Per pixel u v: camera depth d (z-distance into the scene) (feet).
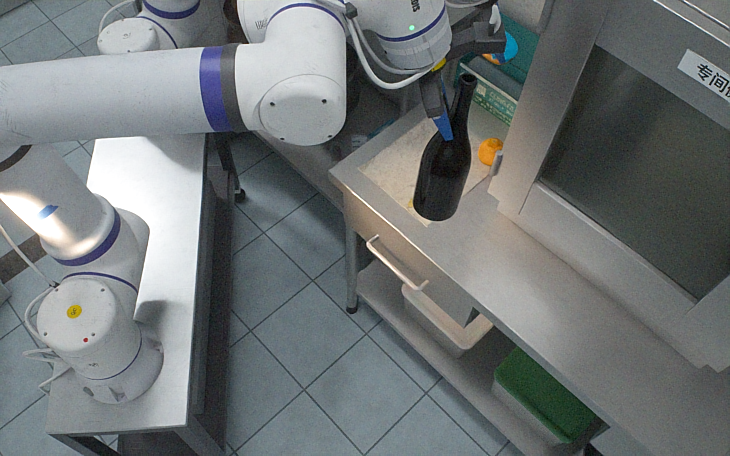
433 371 6.913
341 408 6.664
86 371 3.991
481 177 4.898
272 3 2.408
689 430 3.852
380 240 5.035
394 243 4.859
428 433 6.545
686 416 3.901
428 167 3.300
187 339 4.689
